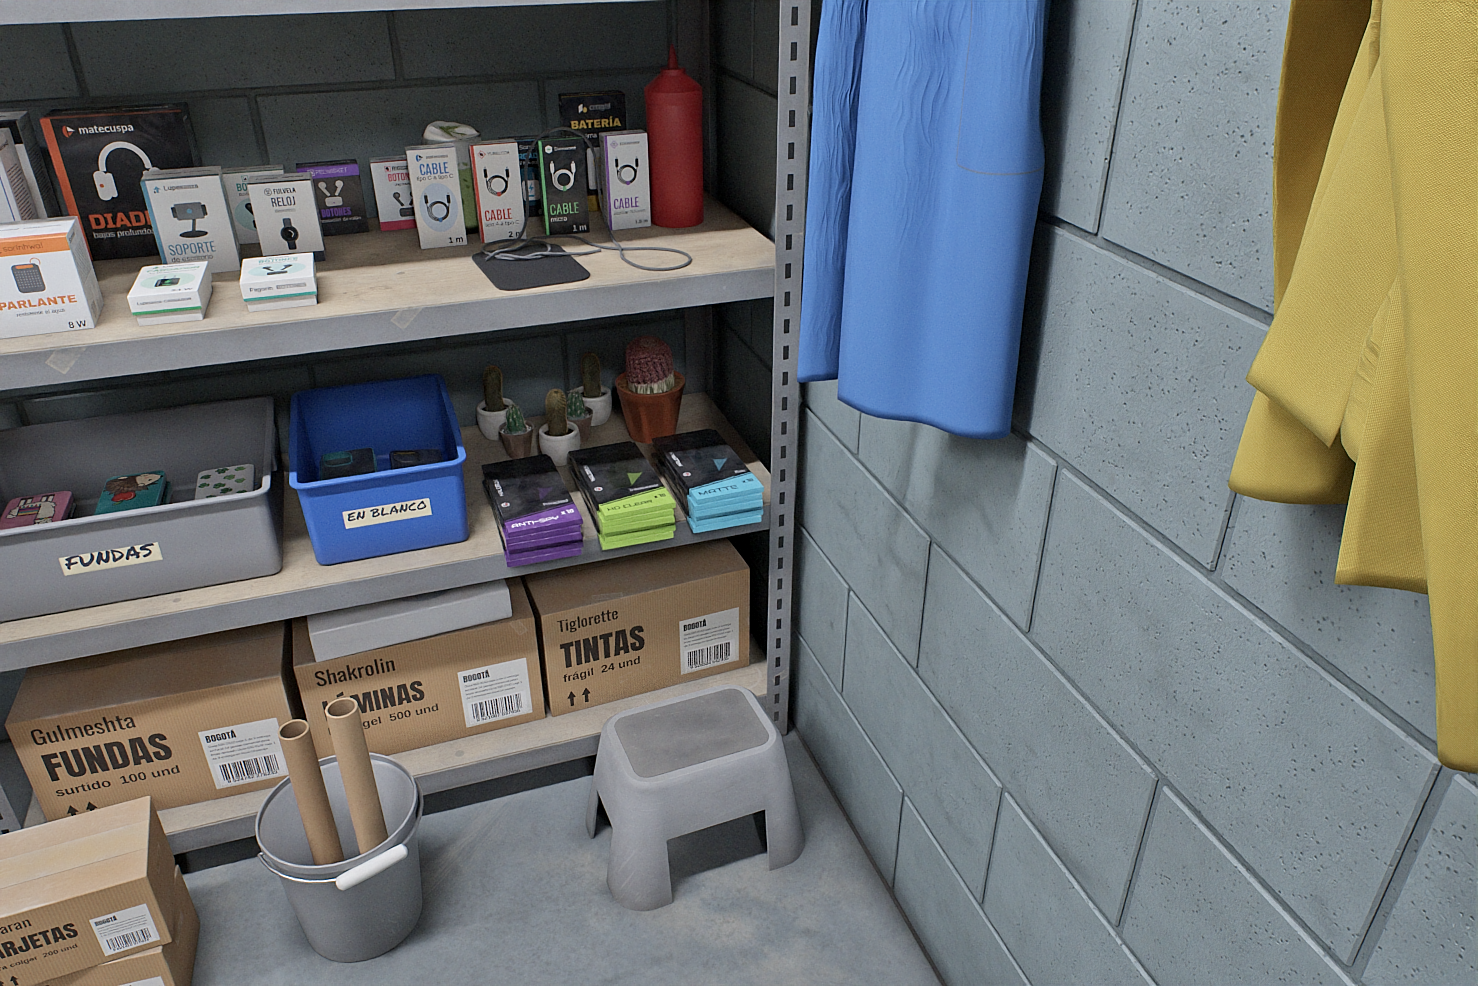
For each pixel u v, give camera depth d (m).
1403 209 0.443
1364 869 0.710
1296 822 0.761
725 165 1.685
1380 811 0.690
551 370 1.808
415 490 1.417
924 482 1.219
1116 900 0.993
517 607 1.622
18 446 1.508
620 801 1.469
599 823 1.645
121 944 1.296
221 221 1.343
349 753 1.315
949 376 0.976
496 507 1.482
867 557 1.410
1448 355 0.449
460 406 1.786
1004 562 1.081
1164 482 0.834
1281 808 0.773
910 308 0.972
